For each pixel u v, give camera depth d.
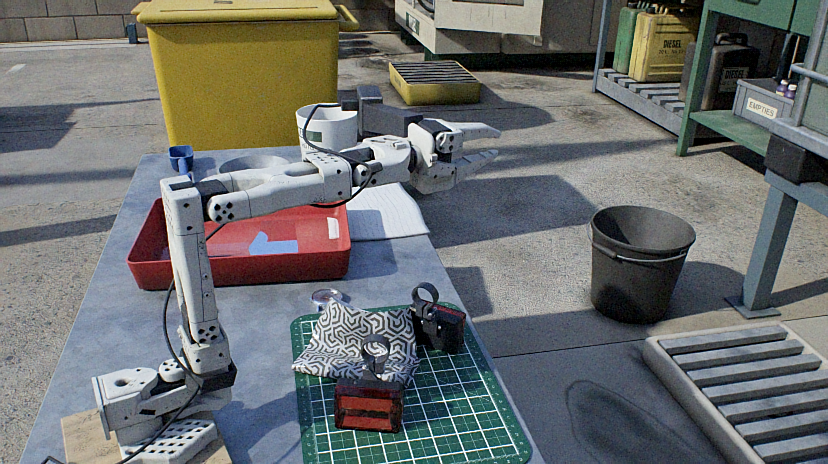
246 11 1.790
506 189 2.866
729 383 1.710
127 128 3.519
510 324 1.958
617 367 1.784
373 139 0.668
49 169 2.980
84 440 0.636
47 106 3.870
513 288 2.139
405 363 0.768
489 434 0.676
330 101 1.965
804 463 1.383
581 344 1.875
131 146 3.267
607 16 4.128
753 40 3.670
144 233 0.973
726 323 1.979
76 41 5.616
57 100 3.986
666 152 3.339
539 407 1.638
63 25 5.587
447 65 4.396
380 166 0.608
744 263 2.316
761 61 3.624
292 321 0.853
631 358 1.820
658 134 3.598
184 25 1.777
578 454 1.499
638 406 1.646
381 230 1.079
